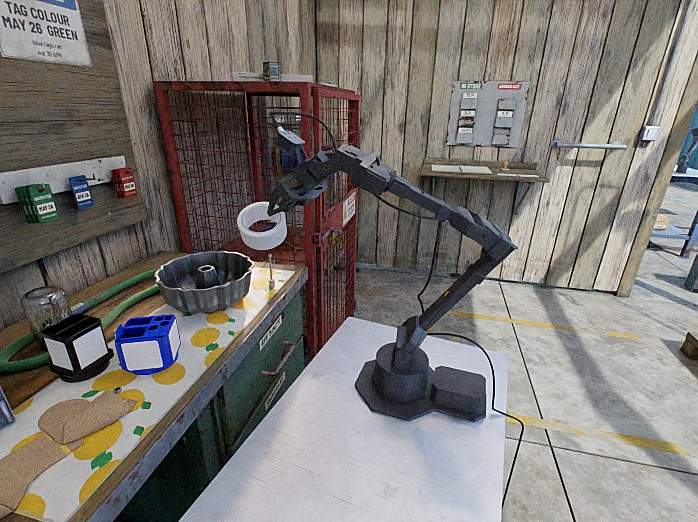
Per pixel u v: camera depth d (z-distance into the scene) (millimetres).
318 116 1246
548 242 3034
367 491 641
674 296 3089
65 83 988
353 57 2858
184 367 791
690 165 8285
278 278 1207
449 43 2675
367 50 2817
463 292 746
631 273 2974
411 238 3296
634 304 2947
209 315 988
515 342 2437
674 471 1580
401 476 668
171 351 771
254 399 1019
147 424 649
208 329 927
